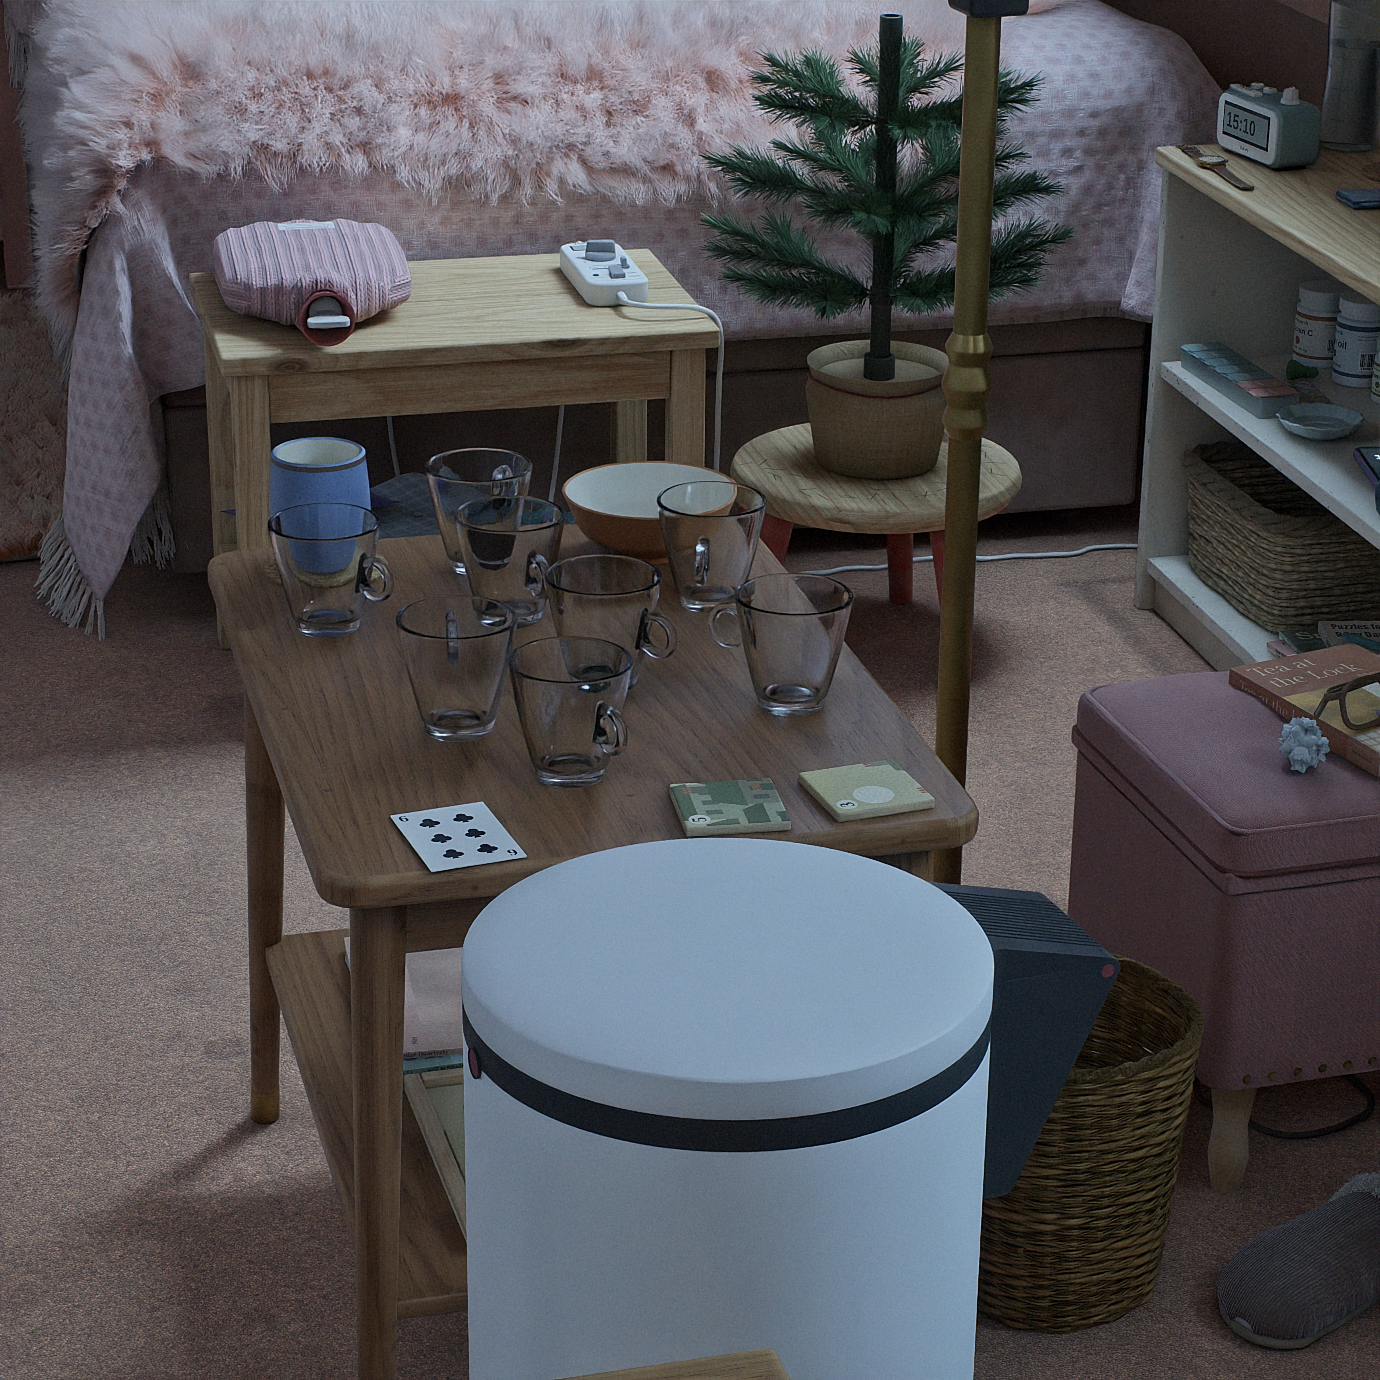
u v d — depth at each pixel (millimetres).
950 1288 1872
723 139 3858
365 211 3796
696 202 3918
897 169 3701
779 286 3625
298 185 3775
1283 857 2619
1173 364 3901
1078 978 1922
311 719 2369
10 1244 2679
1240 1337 2574
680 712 2388
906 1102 1784
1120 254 4082
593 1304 1815
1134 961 2632
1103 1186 2694
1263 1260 2589
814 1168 1768
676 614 2569
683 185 3882
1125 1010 2645
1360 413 3661
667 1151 1760
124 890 3283
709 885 1932
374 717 2373
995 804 3497
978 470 2664
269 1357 2534
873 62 3768
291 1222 2714
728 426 4096
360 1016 2200
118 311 3750
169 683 3781
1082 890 2914
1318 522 3707
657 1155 1762
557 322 3575
